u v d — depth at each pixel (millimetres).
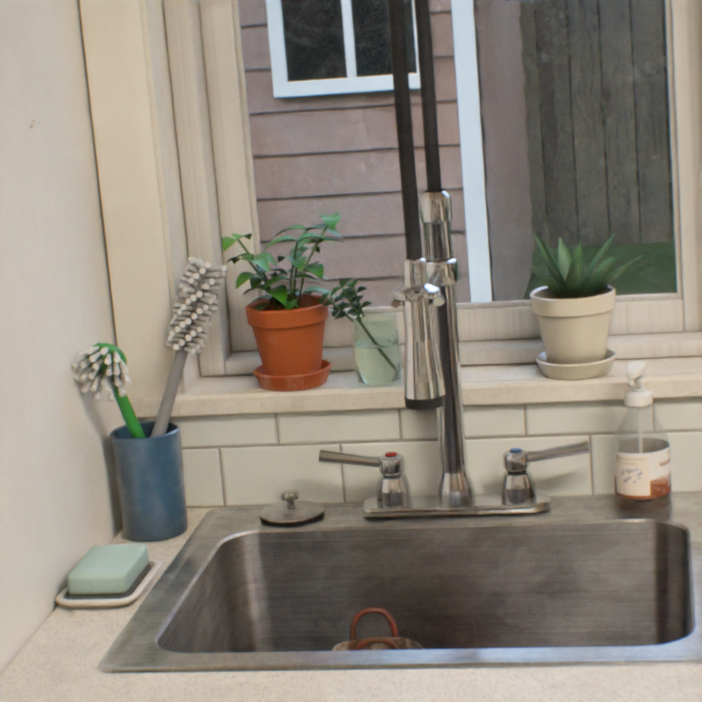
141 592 2083
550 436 2308
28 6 2087
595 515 2237
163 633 1989
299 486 2374
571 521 2225
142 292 2337
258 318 2320
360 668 1842
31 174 2074
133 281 2335
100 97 2284
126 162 2300
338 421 2346
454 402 2251
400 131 1966
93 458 2252
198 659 1895
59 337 2146
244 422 2365
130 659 1910
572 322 2257
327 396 2328
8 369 1976
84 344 2236
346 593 2285
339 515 2317
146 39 2277
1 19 1999
